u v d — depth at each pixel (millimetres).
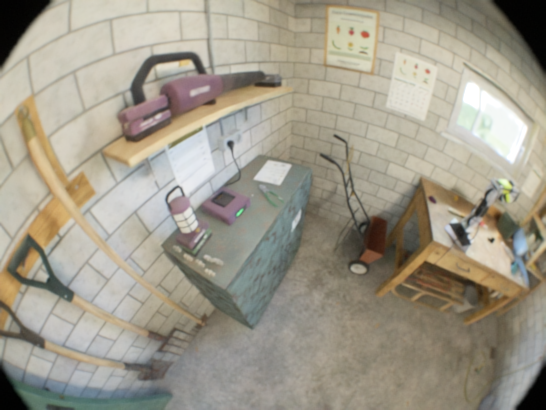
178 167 648
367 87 967
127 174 462
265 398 883
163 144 346
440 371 770
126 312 572
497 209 790
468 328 941
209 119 436
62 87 159
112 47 217
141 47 291
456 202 957
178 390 862
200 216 795
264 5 544
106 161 379
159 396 685
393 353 1018
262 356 1108
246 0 450
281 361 1081
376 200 1543
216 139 780
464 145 771
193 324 1123
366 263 1408
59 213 264
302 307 1369
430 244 804
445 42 416
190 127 394
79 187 308
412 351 988
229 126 819
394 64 751
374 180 1429
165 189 630
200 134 681
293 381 972
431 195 998
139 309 642
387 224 1639
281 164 1067
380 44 700
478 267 655
